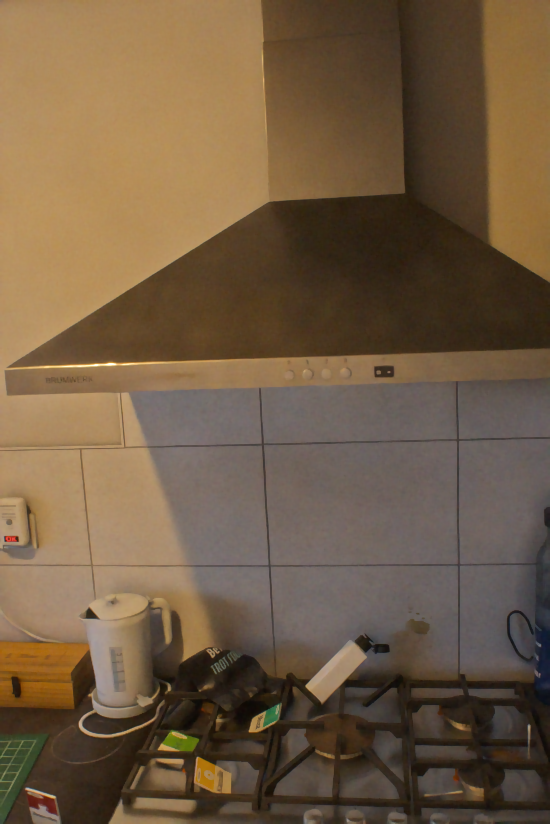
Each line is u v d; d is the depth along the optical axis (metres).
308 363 1.048
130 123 1.517
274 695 1.516
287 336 1.081
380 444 1.560
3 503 1.636
